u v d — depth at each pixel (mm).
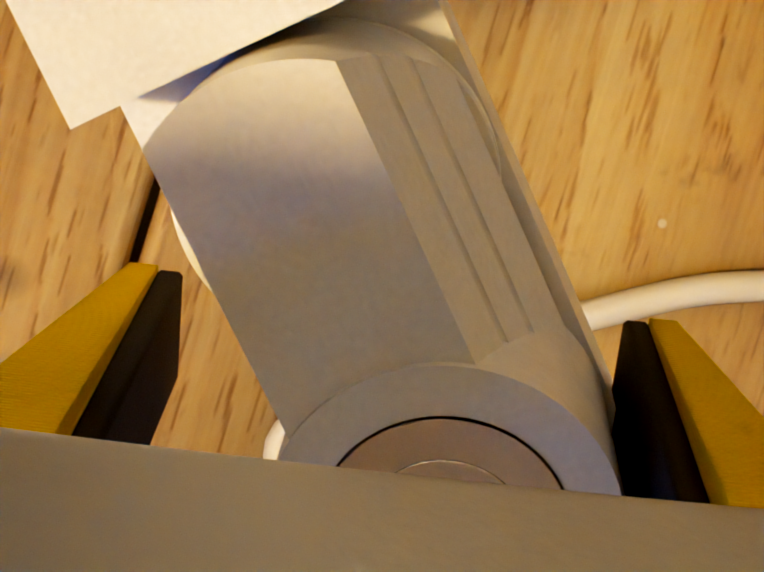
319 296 87
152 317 98
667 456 86
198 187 85
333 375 89
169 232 225
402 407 88
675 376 95
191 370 228
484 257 93
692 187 236
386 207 85
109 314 96
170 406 228
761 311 241
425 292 86
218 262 87
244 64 84
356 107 83
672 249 237
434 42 98
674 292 233
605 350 238
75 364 87
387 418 89
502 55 229
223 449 231
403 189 85
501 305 93
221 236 86
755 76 236
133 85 89
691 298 233
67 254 223
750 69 235
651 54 233
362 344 88
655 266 237
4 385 82
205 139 84
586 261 235
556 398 88
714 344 240
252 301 87
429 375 87
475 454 89
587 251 235
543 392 87
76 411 83
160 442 229
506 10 228
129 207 224
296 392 89
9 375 84
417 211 86
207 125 84
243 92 83
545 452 89
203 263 87
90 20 88
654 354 101
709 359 99
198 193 85
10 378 84
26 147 220
